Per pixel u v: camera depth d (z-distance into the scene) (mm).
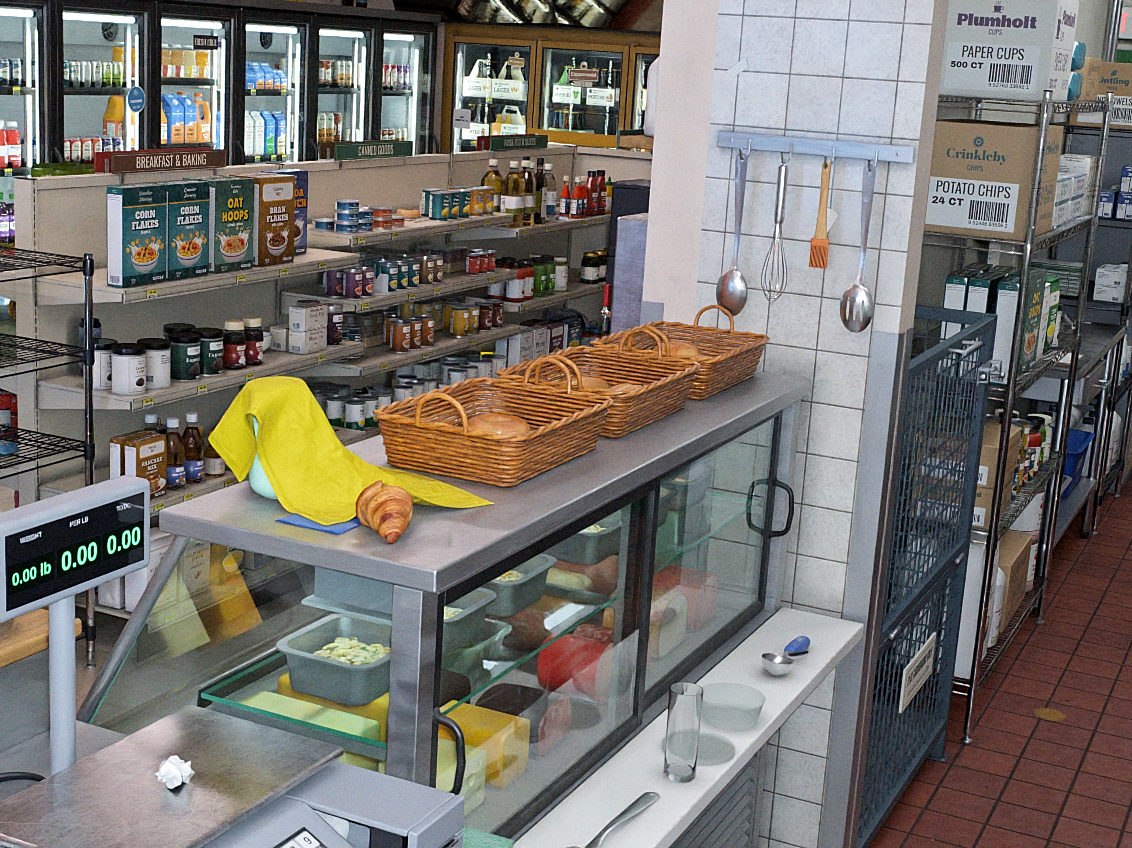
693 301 3359
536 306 6892
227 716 1895
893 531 3494
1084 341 6108
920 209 3193
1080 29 7274
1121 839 4074
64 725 1760
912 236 3167
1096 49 7793
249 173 5229
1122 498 7430
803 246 3235
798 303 3260
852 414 3252
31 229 4654
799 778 3446
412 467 2364
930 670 4107
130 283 4612
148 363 4741
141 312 5154
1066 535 6769
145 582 4749
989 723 4753
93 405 4587
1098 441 6639
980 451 4298
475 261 6467
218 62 8432
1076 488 6501
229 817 1653
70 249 4821
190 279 4827
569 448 2453
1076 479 6479
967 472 4245
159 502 4757
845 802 3407
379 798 1768
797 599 3375
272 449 2143
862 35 3109
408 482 2297
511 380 2679
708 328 3273
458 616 2345
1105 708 4921
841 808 3414
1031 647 5410
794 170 3215
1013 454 4668
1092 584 6129
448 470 2334
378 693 2189
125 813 1647
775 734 3452
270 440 2138
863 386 3231
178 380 4879
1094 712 4885
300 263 5310
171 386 4804
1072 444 6640
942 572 4072
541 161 6890
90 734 2173
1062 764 4499
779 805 3478
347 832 1820
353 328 5830
